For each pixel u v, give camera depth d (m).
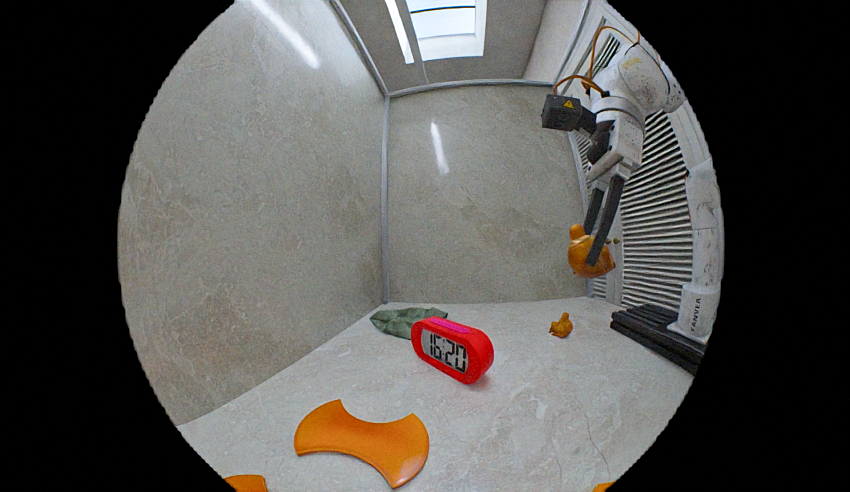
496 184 0.642
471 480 0.084
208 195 0.142
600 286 0.781
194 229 0.126
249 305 0.200
